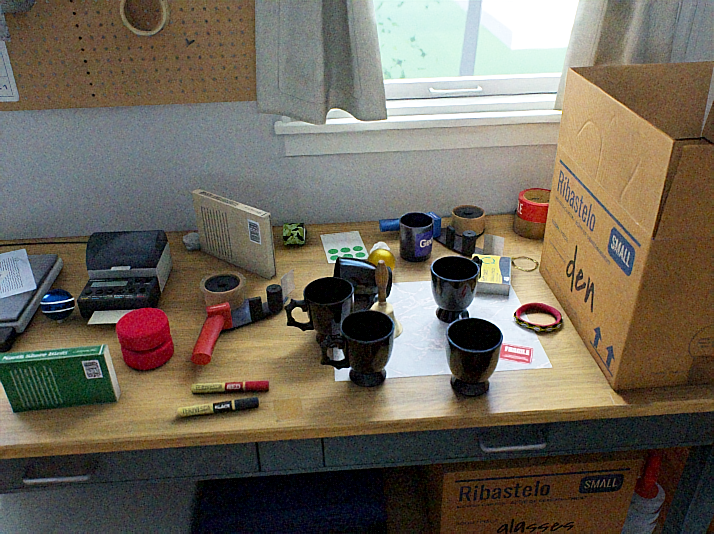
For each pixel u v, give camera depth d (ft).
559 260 4.476
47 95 4.871
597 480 4.385
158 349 3.993
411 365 3.997
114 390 3.728
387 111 5.216
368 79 4.600
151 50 4.755
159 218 5.569
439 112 5.250
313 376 3.934
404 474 5.514
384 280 4.075
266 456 3.834
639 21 4.500
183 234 5.528
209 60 4.821
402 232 4.959
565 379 3.863
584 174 3.972
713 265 3.351
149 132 5.169
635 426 3.911
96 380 3.675
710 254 3.313
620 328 3.627
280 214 5.630
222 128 5.194
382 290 4.129
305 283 4.827
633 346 3.596
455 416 3.625
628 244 3.470
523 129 5.335
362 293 4.435
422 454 3.909
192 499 5.229
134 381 3.930
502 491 4.377
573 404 3.682
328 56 4.818
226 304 4.288
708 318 3.535
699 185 3.073
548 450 3.968
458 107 5.239
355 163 5.431
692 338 3.603
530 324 4.256
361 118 4.766
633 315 3.483
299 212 5.633
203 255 5.215
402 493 5.346
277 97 4.876
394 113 5.228
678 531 4.520
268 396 3.792
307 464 3.894
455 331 3.775
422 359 4.044
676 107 4.328
